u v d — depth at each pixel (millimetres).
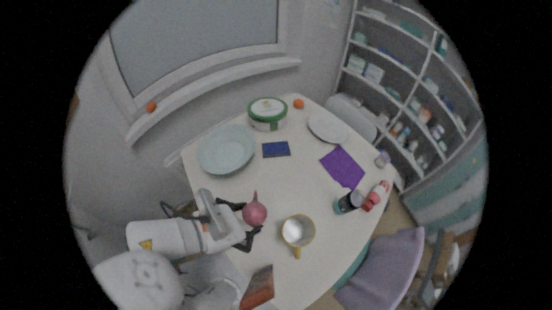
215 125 648
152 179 526
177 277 63
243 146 478
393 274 189
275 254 289
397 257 244
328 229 326
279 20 439
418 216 729
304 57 700
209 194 191
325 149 491
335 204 348
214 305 127
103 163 172
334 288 374
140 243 71
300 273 255
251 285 166
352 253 274
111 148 206
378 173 432
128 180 364
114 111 176
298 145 498
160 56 248
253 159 457
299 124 568
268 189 397
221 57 475
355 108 1147
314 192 393
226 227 160
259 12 351
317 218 347
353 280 344
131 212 440
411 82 557
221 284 238
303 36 537
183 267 269
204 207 165
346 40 731
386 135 963
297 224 333
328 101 656
